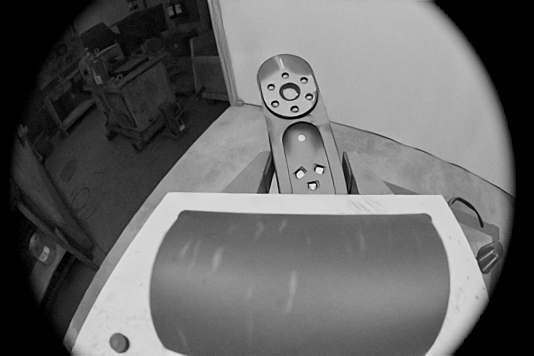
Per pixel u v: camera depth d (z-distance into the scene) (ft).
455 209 1.259
